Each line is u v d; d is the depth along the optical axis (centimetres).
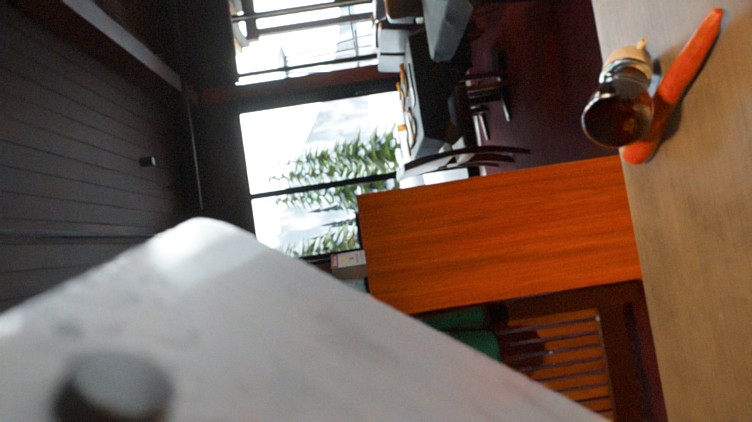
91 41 331.0
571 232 145.7
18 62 275.8
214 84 494.7
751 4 35.0
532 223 145.9
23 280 254.4
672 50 44.3
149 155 426.1
